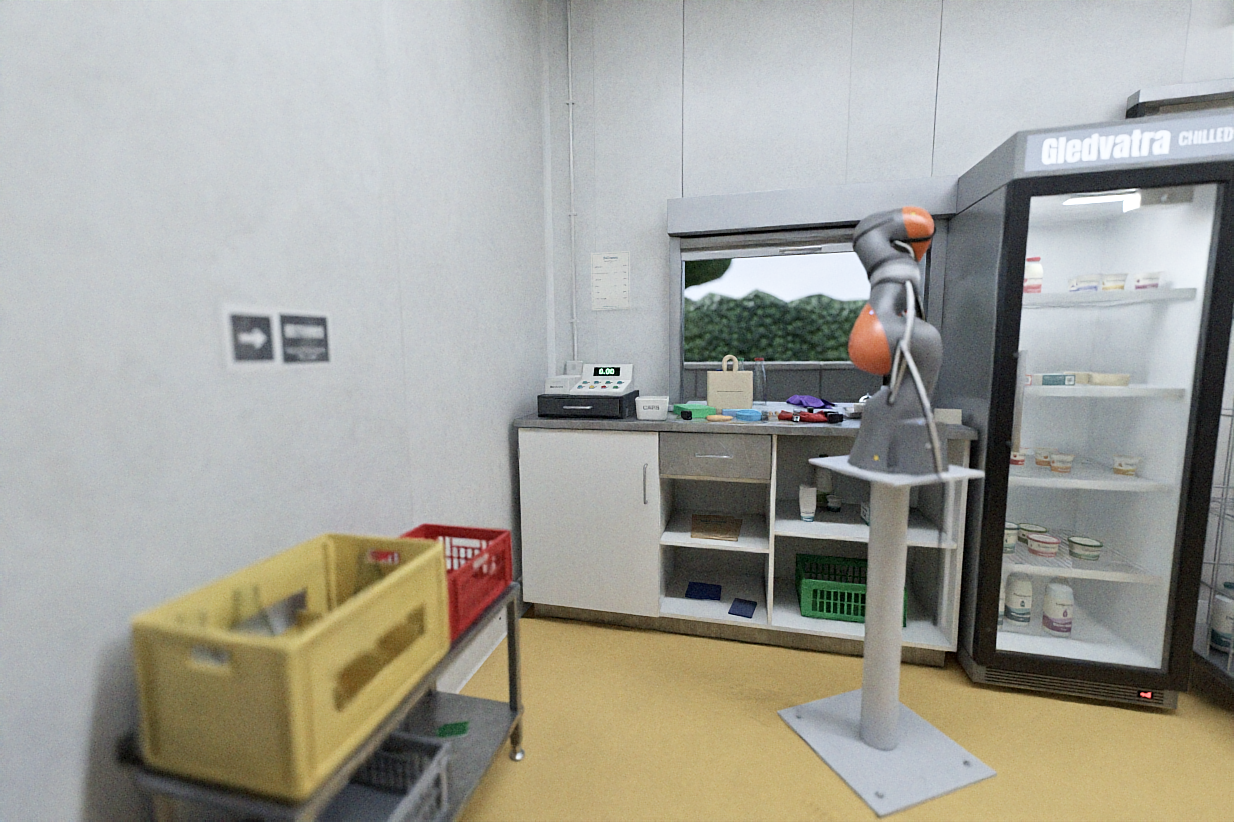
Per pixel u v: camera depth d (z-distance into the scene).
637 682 2.043
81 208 0.871
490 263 2.239
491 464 2.282
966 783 1.549
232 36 1.116
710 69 2.557
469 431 2.094
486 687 2.024
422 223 1.769
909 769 1.600
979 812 1.468
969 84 2.302
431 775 1.230
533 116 2.654
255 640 0.825
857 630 2.173
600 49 2.677
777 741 1.733
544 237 2.825
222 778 0.876
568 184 2.796
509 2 2.372
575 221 2.809
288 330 1.256
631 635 2.376
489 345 2.244
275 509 1.236
